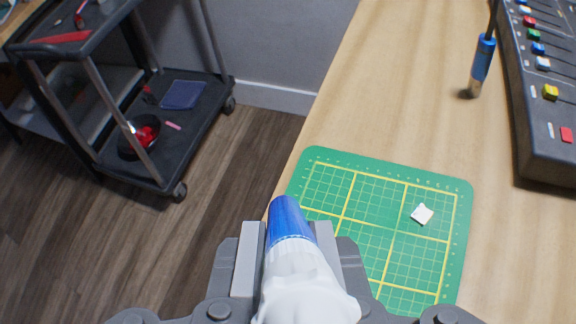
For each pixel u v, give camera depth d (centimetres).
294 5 114.7
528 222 31.4
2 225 139.0
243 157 149.3
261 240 10.1
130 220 136.7
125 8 79.7
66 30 79.6
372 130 39.3
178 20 135.5
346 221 33.3
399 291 29.2
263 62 141.9
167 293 118.8
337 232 32.8
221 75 150.2
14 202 146.9
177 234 131.9
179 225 134.0
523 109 34.3
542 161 30.2
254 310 8.1
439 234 31.7
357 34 49.1
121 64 172.4
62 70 172.3
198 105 142.5
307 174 36.5
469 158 36.3
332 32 119.4
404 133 38.8
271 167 145.4
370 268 30.6
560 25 42.1
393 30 49.2
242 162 147.9
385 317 7.1
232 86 148.5
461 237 31.2
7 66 156.2
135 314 6.7
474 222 32.2
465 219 32.2
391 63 45.2
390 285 29.6
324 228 10.7
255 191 139.9
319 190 35.4
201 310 7.2
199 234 131.4
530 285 27.8
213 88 147.2
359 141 38.7
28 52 76.3
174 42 147.2
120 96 149.8
